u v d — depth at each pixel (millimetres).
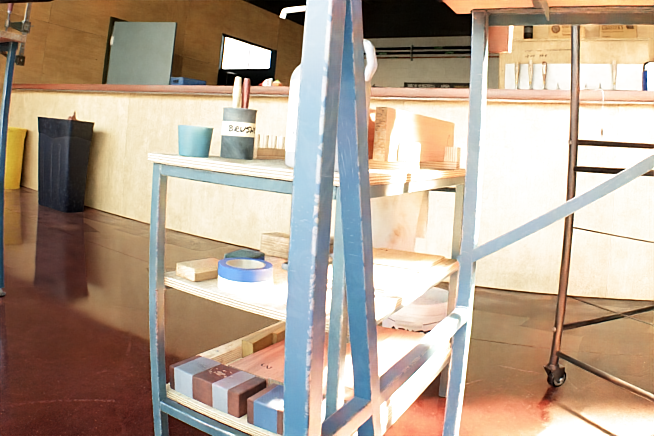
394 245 1600
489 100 2841
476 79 1061
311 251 466
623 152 2577
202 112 3768
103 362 1369
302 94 490
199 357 1079
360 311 572
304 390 450
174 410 943
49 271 2178
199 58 8104
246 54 13339
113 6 6501
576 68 1566
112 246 2944
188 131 1027
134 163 4023
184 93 3769
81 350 1416
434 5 11253
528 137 2800
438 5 11215
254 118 1166
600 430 1157
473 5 1063
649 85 2840
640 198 2506
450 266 1376
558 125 2740
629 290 2456
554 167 2720
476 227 1025
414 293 1123
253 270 983
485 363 1692
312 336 458
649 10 954
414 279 1205
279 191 895
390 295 1055
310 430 448
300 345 458
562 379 1452
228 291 974
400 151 1134
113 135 4178
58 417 1001
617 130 2605
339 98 549
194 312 2008
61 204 3800
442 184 1292
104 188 4161
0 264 1715
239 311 2103
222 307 2127
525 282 2694
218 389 944
